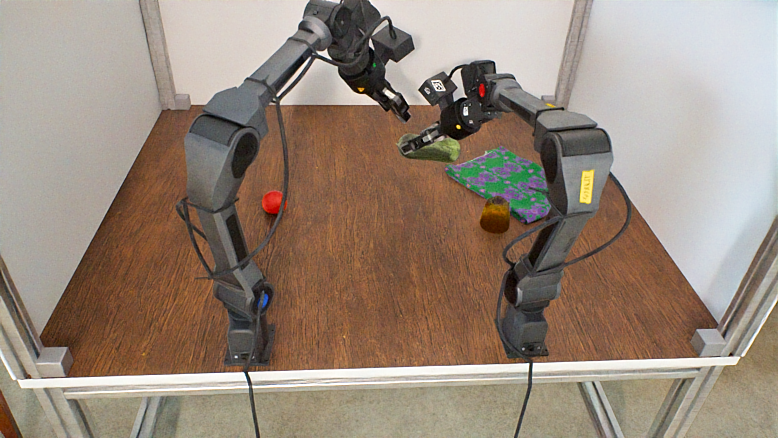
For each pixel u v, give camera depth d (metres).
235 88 0.829
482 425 1.773
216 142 0.788
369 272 1.221
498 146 1.675
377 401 1.829
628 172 1.483
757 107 1.019
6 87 0.958
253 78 0.834
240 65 1.761
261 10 1.669
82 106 1.238
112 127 1.398
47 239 1.084
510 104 0.967
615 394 1.881
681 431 1.222
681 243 1.254
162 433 1.715
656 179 1.351
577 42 1.754
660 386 1.913
